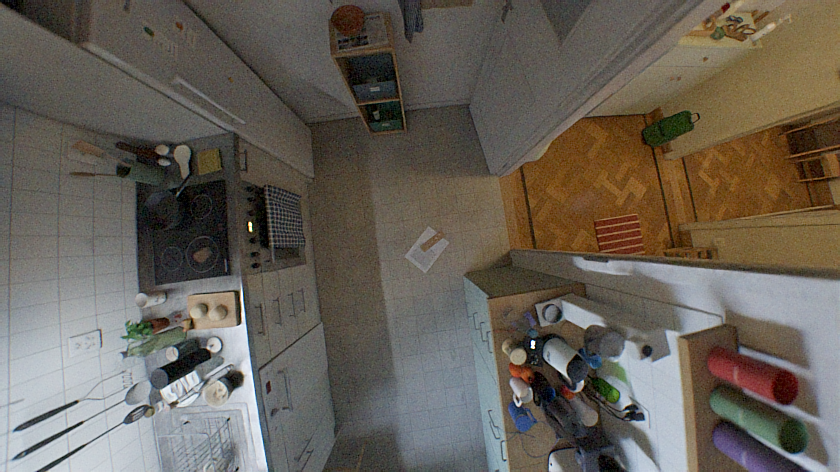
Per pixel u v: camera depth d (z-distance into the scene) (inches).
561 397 37.07
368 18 42.17
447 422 72.05
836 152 75.73
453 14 45.28
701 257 71.44
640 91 62.92
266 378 42.28
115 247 34.18
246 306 39.49
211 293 38.10
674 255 73.33
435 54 55.88
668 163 80.25
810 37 41.70
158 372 31.38
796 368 14.88
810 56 42.06
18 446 22.42
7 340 22.57
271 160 54.67
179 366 32.42
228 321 37.82
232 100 40.91
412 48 53.09
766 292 16.14
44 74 21.56
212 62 36.43
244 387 37.93
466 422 72.19
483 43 53.93
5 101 23.71
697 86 64.84
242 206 42.37
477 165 78.10
